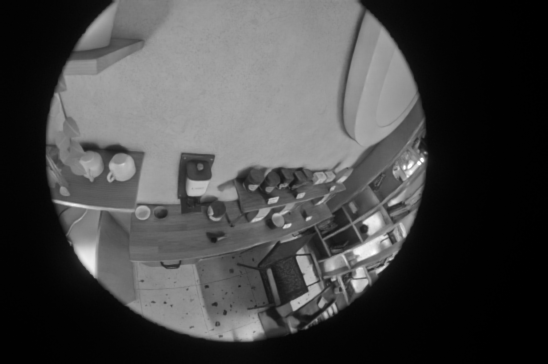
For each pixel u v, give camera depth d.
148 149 0.528
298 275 1.119
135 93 0.369
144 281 0.952
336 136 0.846
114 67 0.294
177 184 0.740
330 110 0.654
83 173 0.140
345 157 1.155
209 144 0.602
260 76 0.448
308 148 0.842
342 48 0.419
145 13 0.232
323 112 0.651
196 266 1.275
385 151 1.179
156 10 0.237
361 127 0.657
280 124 0.631
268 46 0.381
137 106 0.399
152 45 0.296
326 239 1.568
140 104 0.398
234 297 1.123
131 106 0.391
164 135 0.507
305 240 1.156
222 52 0.366
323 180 1.072
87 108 0.331
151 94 0.390
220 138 0.595
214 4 0.266
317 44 0.399
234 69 0.411
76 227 0.479
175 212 0.842
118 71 0.306
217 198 0.974
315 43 0.395
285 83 0.489
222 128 0.562
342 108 0.668
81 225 0.506
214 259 1.396
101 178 0.375
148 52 0.305
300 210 1.205
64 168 0.315
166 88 0.393
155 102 0.411
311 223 1.129
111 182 0.384
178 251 0.678
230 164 0.738
